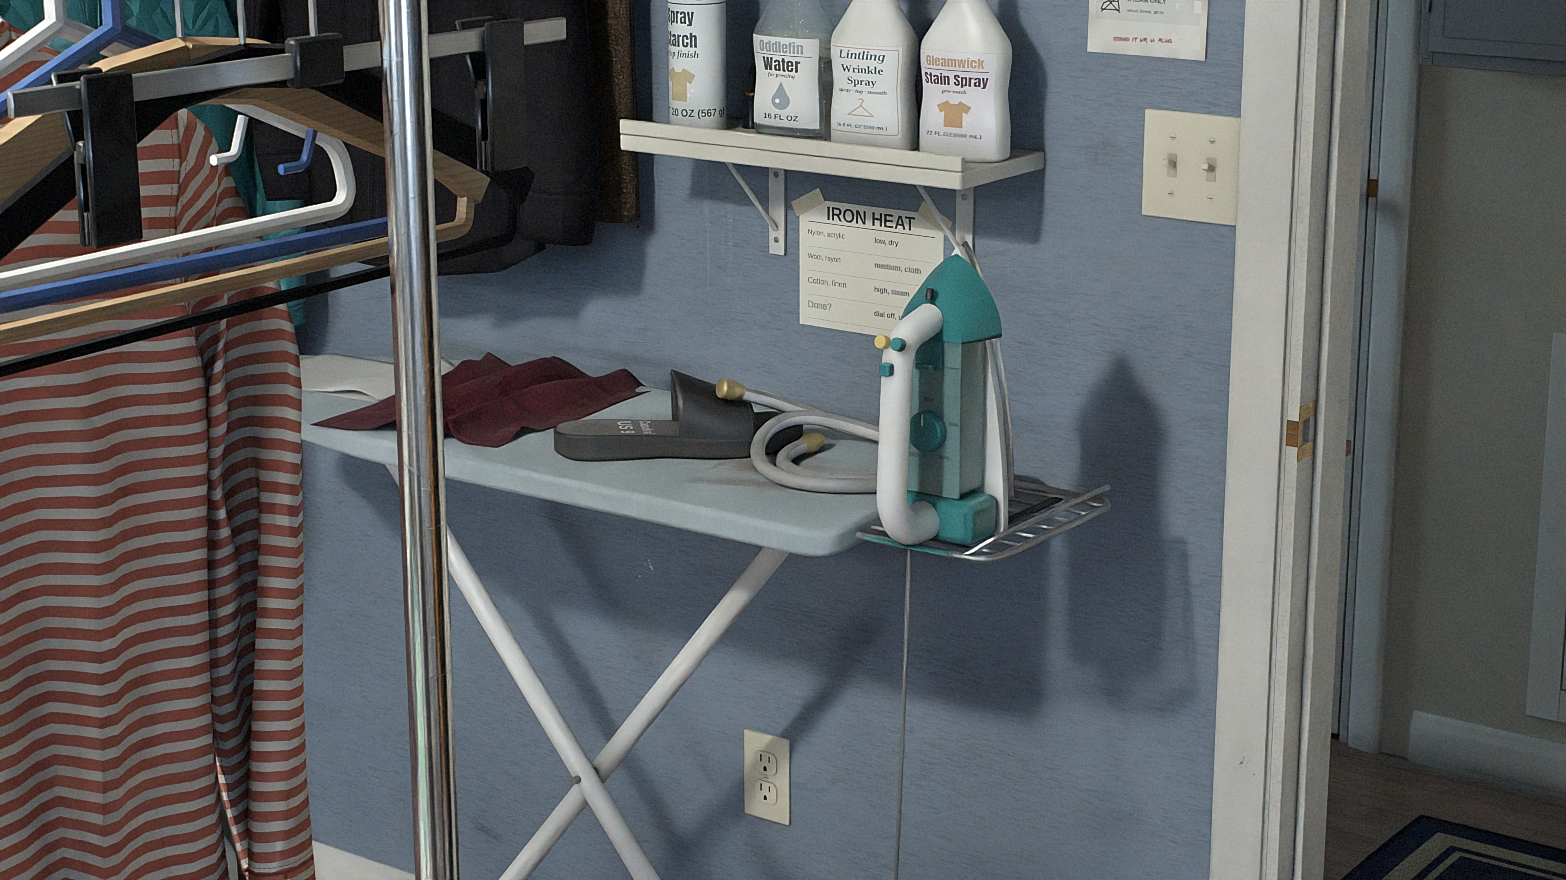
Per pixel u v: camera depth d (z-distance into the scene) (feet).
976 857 10.592
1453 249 13.845
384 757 12.511
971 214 9.939
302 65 4.285
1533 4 13.001
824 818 11.011
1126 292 9.645
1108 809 10.172
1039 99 9.687
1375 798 14.087
